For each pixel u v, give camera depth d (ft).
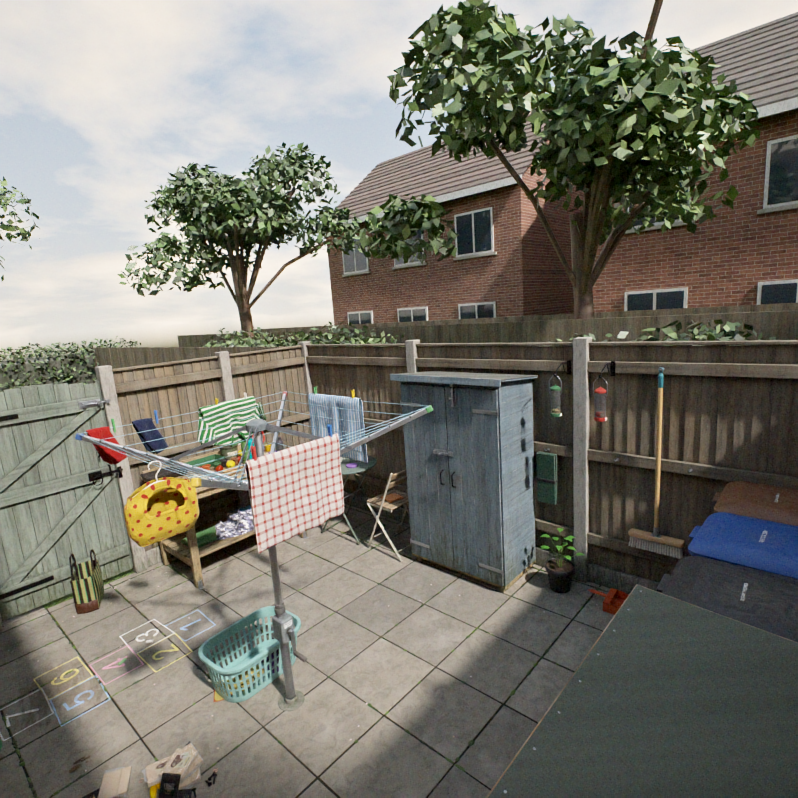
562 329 24.601
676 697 4.320
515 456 11.738
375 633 10.867
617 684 4.472
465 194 42.352
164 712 9.094
